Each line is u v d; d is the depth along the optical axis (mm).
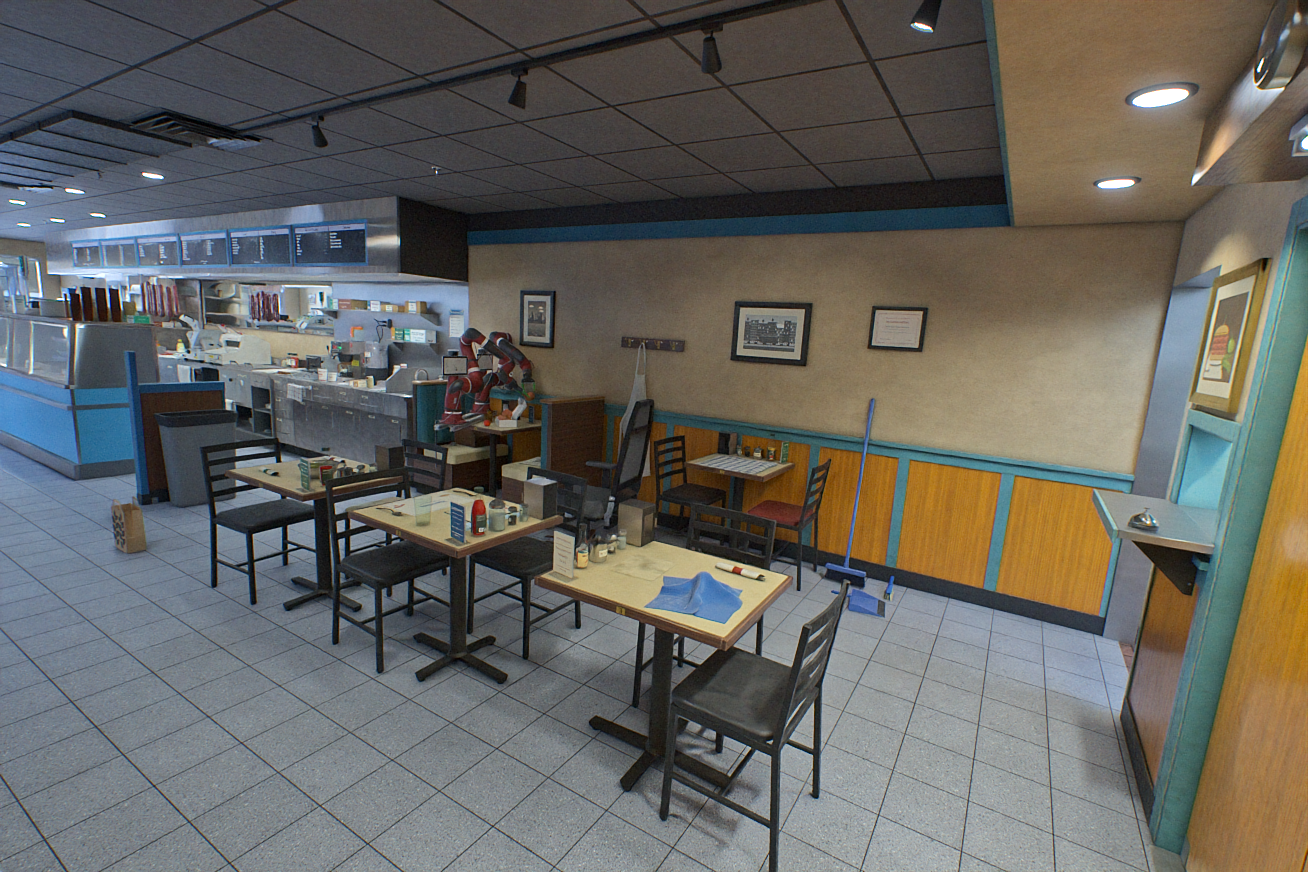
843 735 2522
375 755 2242
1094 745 2557
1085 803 2219
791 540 4546
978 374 3771
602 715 2557
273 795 2028
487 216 5775
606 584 2094
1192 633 1994
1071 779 2341
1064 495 3600
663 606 1949
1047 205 3034
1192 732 1949
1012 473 3721
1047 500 3649
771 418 4525
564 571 2128
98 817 1899
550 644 3105
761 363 4514
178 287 9183
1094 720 2735
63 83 3003
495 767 2218
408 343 6634
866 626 3521
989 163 3369
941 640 3406
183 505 4859
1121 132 2015
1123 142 2105
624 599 1985
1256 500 1802
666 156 3609
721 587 2037
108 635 2937
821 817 2077
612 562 2298
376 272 5514
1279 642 1569
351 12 2127
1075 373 3509
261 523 3306
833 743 2467
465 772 2185
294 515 3467
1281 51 1155
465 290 6067
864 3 1877
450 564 2788
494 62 2461
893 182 3871
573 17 2068
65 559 3764
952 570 3977
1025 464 3661
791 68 2352
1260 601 1717
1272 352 1746
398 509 2778
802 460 4426
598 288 5213
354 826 1924
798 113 2808
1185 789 1977
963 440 3860
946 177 3689
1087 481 3524
